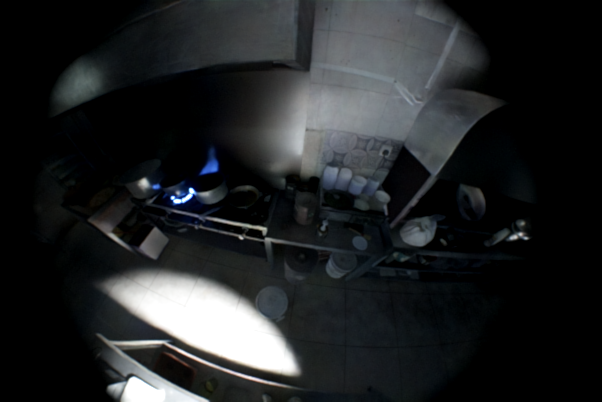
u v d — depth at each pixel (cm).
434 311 126.4
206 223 147.2
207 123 116.2
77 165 182.4
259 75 84.7
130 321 113.7
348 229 116.9
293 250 136.3
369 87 75.2
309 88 86.3
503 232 76.3
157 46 24.7
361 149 105.7
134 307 124.8
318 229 100.2
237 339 118.3
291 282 157.3
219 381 80.1
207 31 22.8
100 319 106.4
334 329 126.0
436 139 65.0
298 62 31.1
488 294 125.6
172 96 100.8
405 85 70.8
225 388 77.0
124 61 26.9
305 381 94.5
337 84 78.4
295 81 84.3
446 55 50.8
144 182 129.8
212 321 128.0
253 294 150.8
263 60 27.5
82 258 152.9
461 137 49.1
